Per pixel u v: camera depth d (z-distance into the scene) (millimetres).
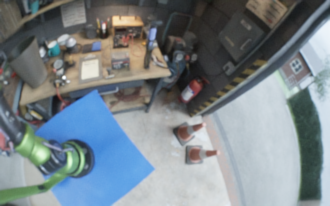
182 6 815
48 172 165
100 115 494
